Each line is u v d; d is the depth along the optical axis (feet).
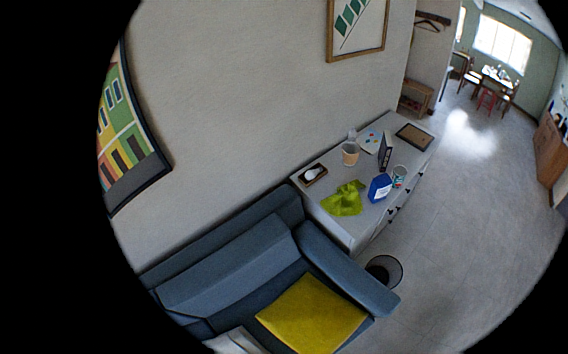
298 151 3.225
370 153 3.755
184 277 1.470
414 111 9.908
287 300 2.301
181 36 1.106
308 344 1.628
